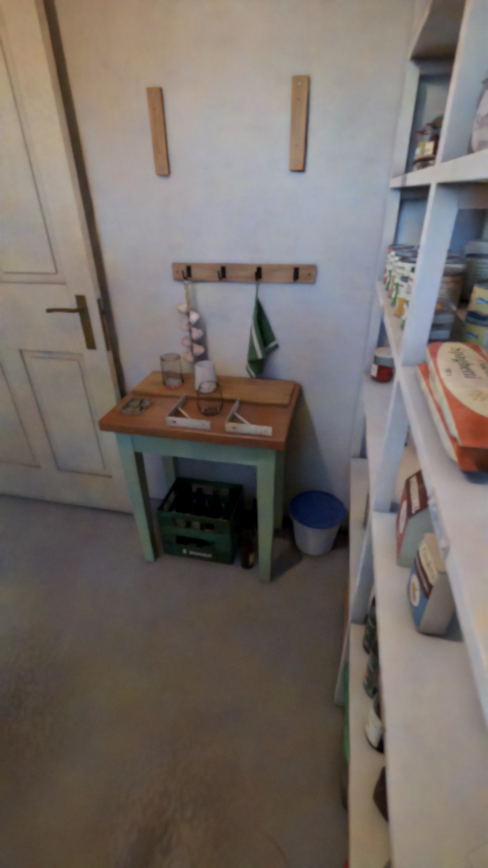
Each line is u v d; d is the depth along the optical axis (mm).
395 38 1046
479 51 464
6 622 1510
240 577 1667
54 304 1505
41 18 1089
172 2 1108
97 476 1923
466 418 395
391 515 820
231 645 1417
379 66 1080
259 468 1343
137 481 1506
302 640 1427
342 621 1488
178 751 1150
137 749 1156
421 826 418
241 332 1546
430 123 901
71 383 1682
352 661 944
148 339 1651
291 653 1388
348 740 881
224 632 1459
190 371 1683
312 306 1437
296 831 1001
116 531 1909
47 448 1903
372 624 900
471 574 304
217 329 1562
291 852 969
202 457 1378
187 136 1260
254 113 1193
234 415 1371
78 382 1671
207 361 1495
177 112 1234
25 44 1113
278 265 1376
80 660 1381
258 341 1434
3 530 1930
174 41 1150
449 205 544
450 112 496
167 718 1223
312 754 1137
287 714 1226
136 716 1229
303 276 1376
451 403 426
